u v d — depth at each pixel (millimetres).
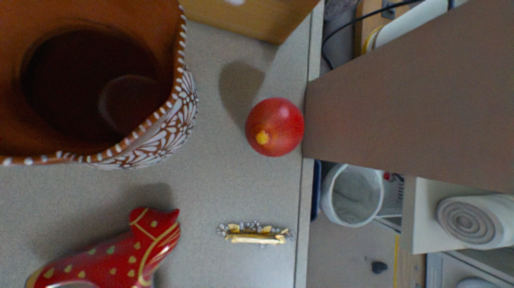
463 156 119
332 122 232
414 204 283
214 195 256
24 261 203
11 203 198
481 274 951
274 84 275
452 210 275
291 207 290
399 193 1516
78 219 214
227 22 234
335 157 224
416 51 147
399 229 1297
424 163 137
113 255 190
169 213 213
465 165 118
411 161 145
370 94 182
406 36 154
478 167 113
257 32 247
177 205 243
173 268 244
